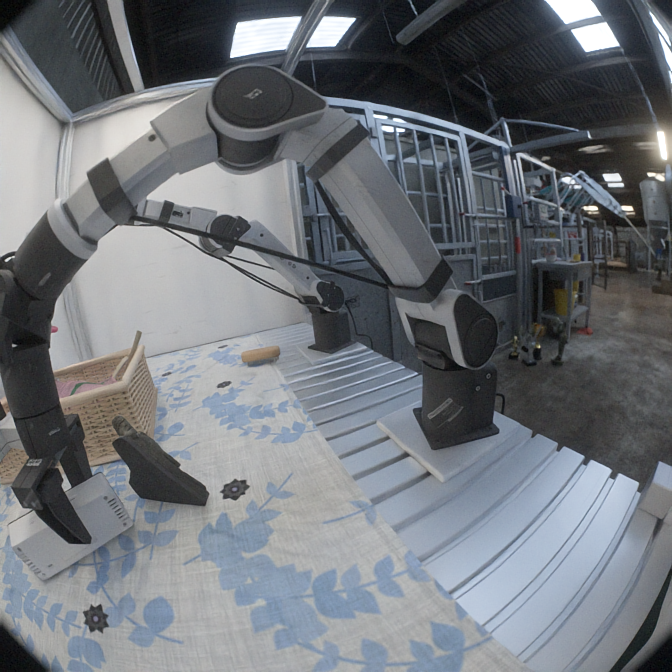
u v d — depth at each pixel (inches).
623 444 32.91
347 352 25.24
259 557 7.04
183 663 2.50
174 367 27.41
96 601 3.31
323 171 8.17
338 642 4.01
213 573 6.16
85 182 4.70
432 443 11.45
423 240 9.02
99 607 3.14
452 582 5.41
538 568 4.75
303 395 18.91
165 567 5.96
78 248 5.20
